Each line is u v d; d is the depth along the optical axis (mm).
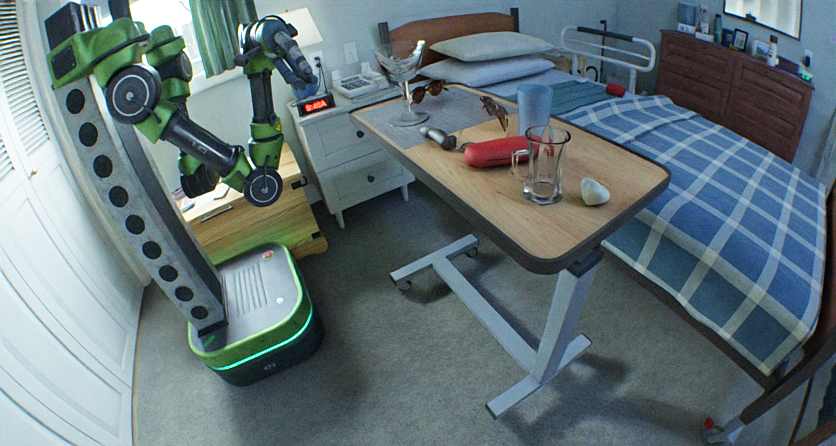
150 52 662
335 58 1592
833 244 433
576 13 2219
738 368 752
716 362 808
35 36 543
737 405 649
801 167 1373
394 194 1910
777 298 406
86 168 504
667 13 1990
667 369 859
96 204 1127
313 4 1379
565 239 412
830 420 214
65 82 313
